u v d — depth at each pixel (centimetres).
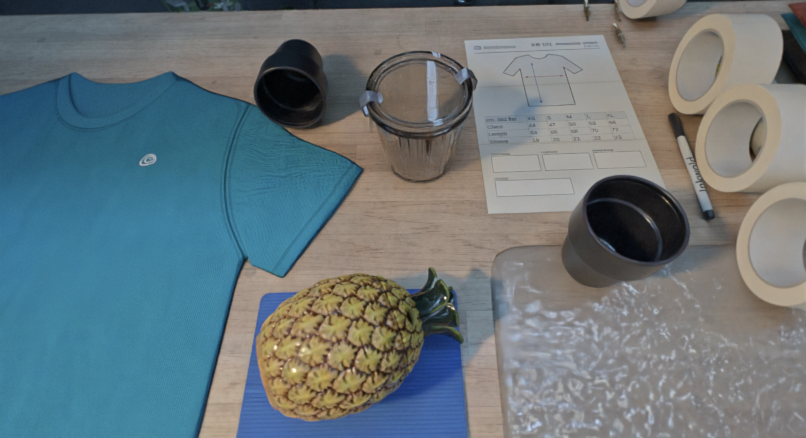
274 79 49.4
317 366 25.4
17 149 48.2
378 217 42.5
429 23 58.8
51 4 217.6
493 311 37.0
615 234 38.3
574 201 42.7
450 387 33.6
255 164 45.9
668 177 44.0
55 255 40.8
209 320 37.2
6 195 44.8
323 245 41.0
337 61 55.2
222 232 41.7
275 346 26.2
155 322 37.1
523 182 44.1
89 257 40.6
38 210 43.7
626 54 54.2
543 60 54.0
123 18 61.6
